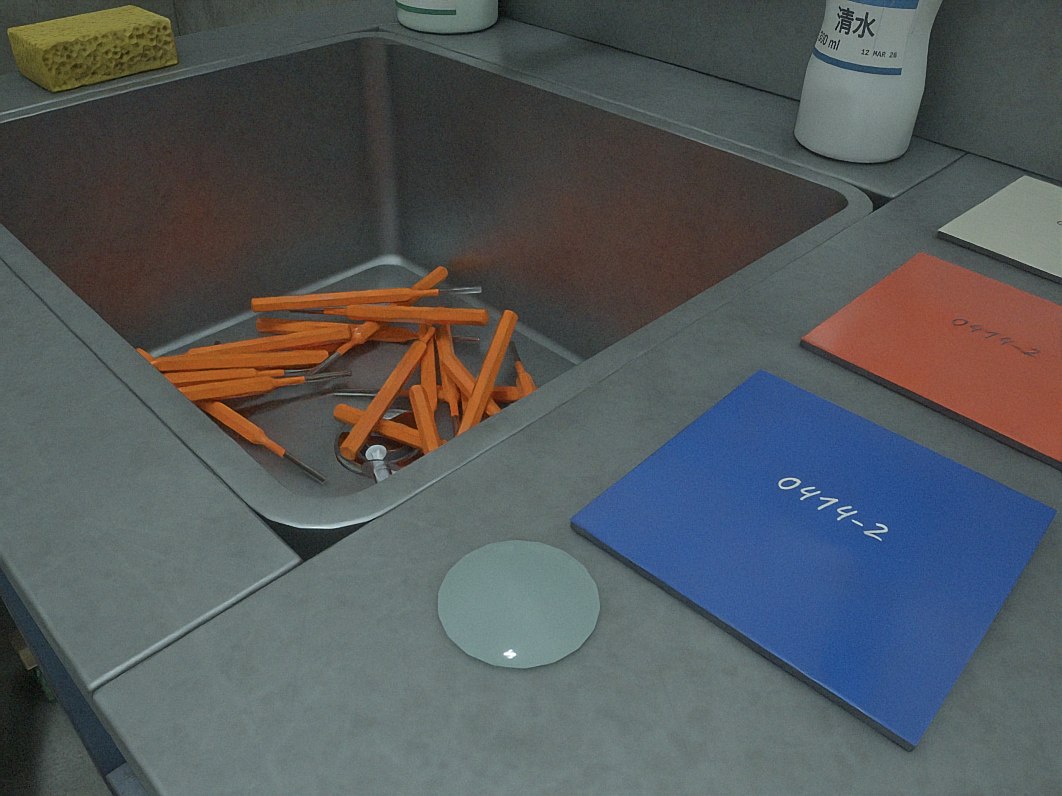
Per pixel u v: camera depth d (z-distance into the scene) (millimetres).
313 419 573
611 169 533
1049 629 214
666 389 292
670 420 278
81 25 539
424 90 629
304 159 649
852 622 210
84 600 215
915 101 438
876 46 419
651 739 189
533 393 290
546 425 275
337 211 693
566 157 556
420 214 699
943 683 197
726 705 196
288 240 671
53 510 240
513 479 255
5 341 307
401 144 677
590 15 618
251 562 227
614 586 223
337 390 587
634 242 546
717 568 224
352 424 554
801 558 227
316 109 637
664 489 247
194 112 570
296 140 636
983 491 249
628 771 183
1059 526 243
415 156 671
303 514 243
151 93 544
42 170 517
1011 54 435
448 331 629
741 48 545
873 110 434
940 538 233
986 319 325
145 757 182
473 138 613
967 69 454
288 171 643
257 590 221
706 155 479
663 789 180
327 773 181
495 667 203
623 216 543
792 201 452
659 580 222
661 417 280
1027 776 182
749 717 194
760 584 220
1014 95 443
